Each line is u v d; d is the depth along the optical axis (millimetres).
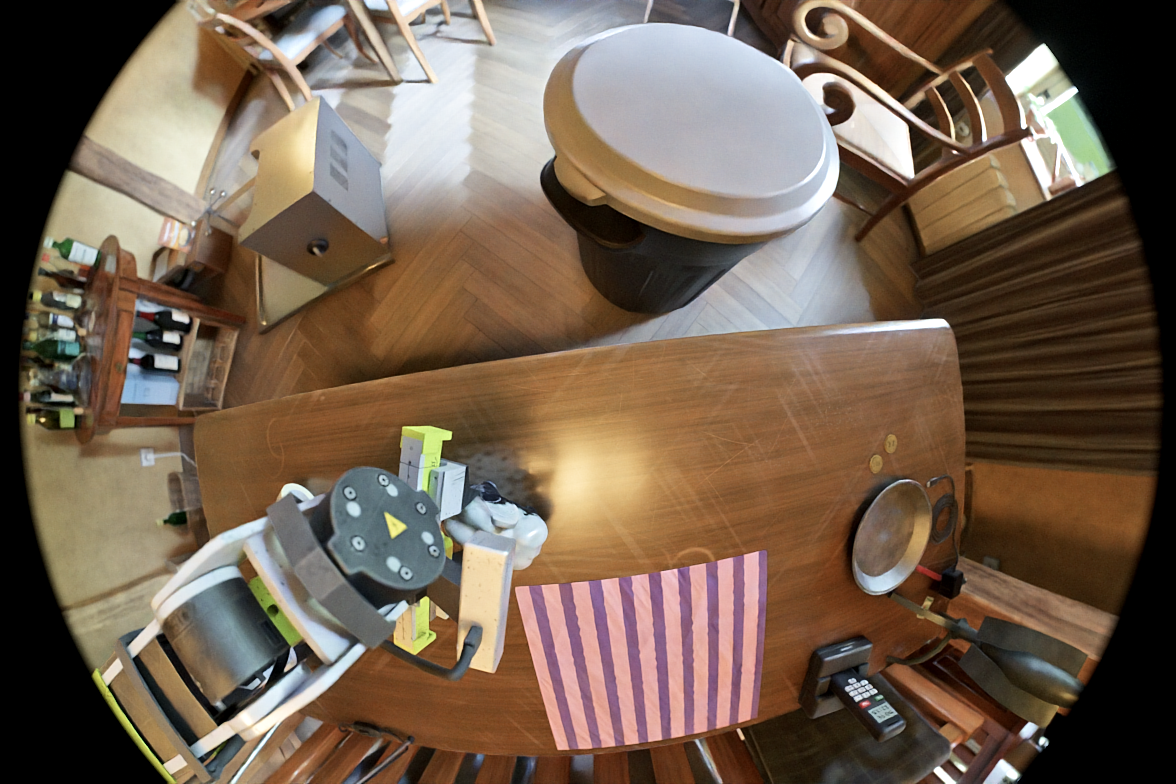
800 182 456
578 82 460
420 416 401
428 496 177
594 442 401
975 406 929
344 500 127
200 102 885
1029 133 286
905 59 737
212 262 1072
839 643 387
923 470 401
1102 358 317
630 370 404
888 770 285
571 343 1178
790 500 399
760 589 394
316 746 479
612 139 455
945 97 620
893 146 767
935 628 391
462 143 1205
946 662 542
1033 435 627
